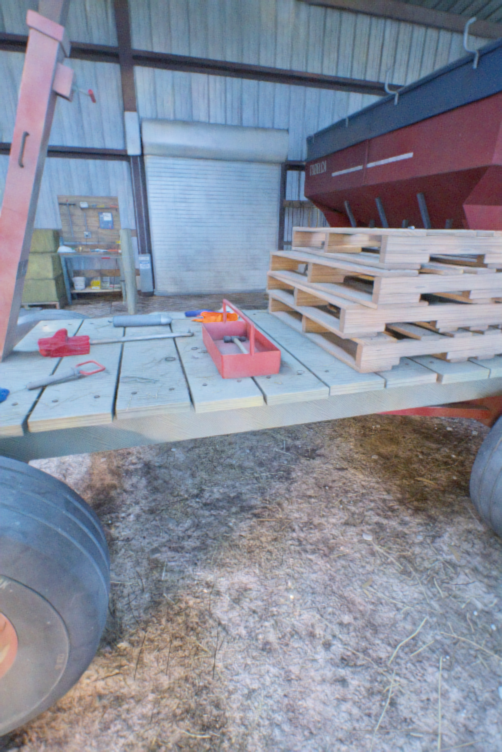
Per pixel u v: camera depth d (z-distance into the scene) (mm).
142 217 6431
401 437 2416
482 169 2924
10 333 1424
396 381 1309
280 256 2041
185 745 966
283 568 1479
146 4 5620
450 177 3278
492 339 1478
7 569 746
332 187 5132
